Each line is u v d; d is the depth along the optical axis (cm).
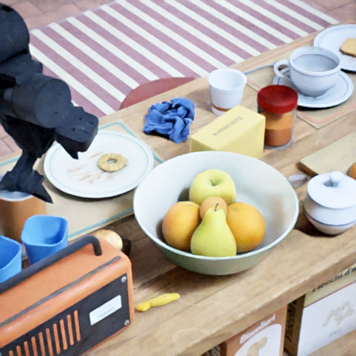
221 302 128.5
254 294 129.7
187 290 130.4
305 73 163.7
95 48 364.4
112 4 394.8
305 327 165.2
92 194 144.6
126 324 121.7
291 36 372.0
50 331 111.3
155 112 162.7
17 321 107.8
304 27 378.0
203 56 359.2
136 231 140.6
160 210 137.8
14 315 107.3
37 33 374.3
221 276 132.6
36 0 399.1
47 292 111.5
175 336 123.4
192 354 123.8
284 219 132.6
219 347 150.9
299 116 165.1
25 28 106.7
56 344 113.3
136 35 372.8
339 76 172.9
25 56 109.6
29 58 110.2
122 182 147.9
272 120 157.3
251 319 128.7
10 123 112.2
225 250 126.1
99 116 325.7
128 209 144.2
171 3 395.4
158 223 136.4
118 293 117.3
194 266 125.2
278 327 158.0
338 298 166.2
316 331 168.4
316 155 153.3
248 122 149.7
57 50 363.1
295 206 130.4
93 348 119.8
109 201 145.8
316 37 184.8
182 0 397.6
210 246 125.6
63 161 152.6
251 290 130.4
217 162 140.9
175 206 132.9
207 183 135.9
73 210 144.0
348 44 182.6
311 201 136.8
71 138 109.9
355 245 138.0
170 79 228.3
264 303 128.6
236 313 126.8
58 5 395.4
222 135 146.9
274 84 156.8
